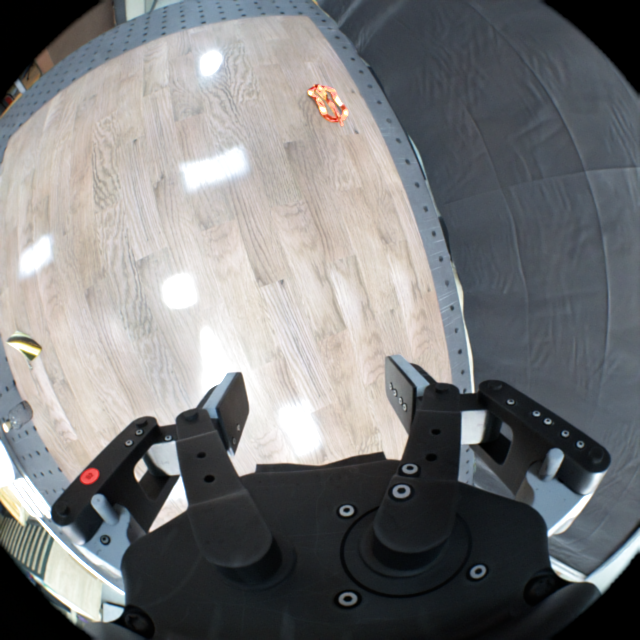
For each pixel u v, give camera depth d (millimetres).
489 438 73
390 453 496
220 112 319
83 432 296
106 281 300
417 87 330
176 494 363
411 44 263
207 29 251
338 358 432
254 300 380
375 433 476
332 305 419
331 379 433
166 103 281
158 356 341
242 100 326
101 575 266
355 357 442
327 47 349
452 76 253
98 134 243
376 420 472
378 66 372
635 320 152
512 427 58
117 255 302
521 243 327
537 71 118
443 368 513
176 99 285
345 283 422
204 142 321
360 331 440
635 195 92
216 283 359
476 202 378
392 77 364
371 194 420
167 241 328
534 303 346
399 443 500
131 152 280
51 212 236
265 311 387
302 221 389
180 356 352
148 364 336
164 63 249
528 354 381
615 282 178
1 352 203
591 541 147
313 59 347
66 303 275
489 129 274
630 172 82
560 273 274
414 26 218
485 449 71
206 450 54
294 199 381
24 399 235
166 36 219
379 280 441
